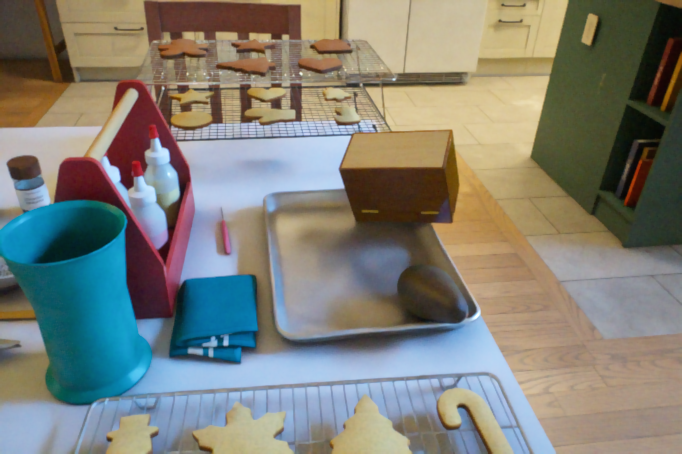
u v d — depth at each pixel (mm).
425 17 3556
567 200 2505
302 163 1007
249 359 593
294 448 503
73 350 510
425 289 610
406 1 3486
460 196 2504
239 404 509
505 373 589
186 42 978
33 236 516
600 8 2261
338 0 3603
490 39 3901
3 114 3146
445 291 597
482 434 491
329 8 3621
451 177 764
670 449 1407
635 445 1413
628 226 2174
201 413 532
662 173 2018
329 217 847
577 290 1945
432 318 614
